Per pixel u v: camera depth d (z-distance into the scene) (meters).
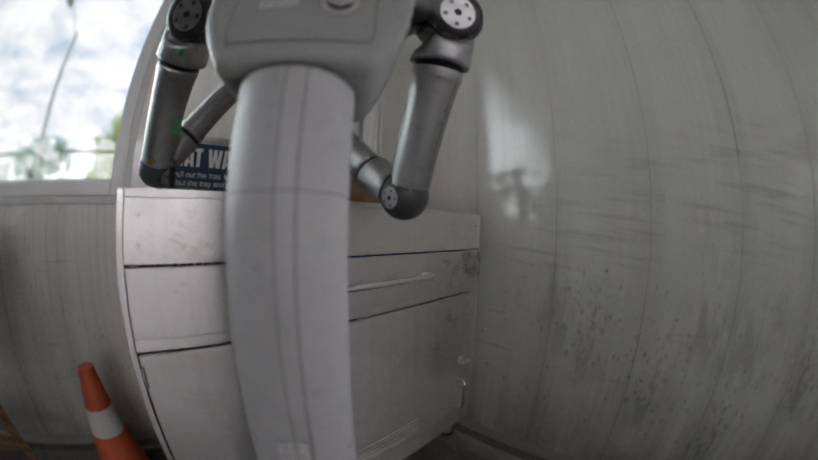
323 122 0.266
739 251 0.405
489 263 1.006
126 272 0.286
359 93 0.324
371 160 0.556
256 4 0.231
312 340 0.269
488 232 1.008
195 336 0.375
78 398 0.447
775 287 0.302
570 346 0.782
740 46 0.281
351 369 0.597
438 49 0.382
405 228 0.717
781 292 0.282
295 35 0.247
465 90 1.053
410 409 0.748
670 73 0.502
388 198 0.518
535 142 0.863
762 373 0.291
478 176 1.032
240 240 0.249
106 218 0.607
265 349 0.251
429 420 0.819
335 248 0.292
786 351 0.234
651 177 0.602
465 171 1.073
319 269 0.274
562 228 0.812
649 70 0.550
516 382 0.913
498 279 0.979
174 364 0.334
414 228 0.741
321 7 0.250
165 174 0.465
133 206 0.299
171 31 0.275
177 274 0.348
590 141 0.729
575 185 0.776
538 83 0.832
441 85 0.418
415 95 0.435
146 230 0.318
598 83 0.682
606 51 0.639
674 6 0.413
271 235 0.248
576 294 0.777
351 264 0.590
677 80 0.490
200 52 0.341
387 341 0.673
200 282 0.376
